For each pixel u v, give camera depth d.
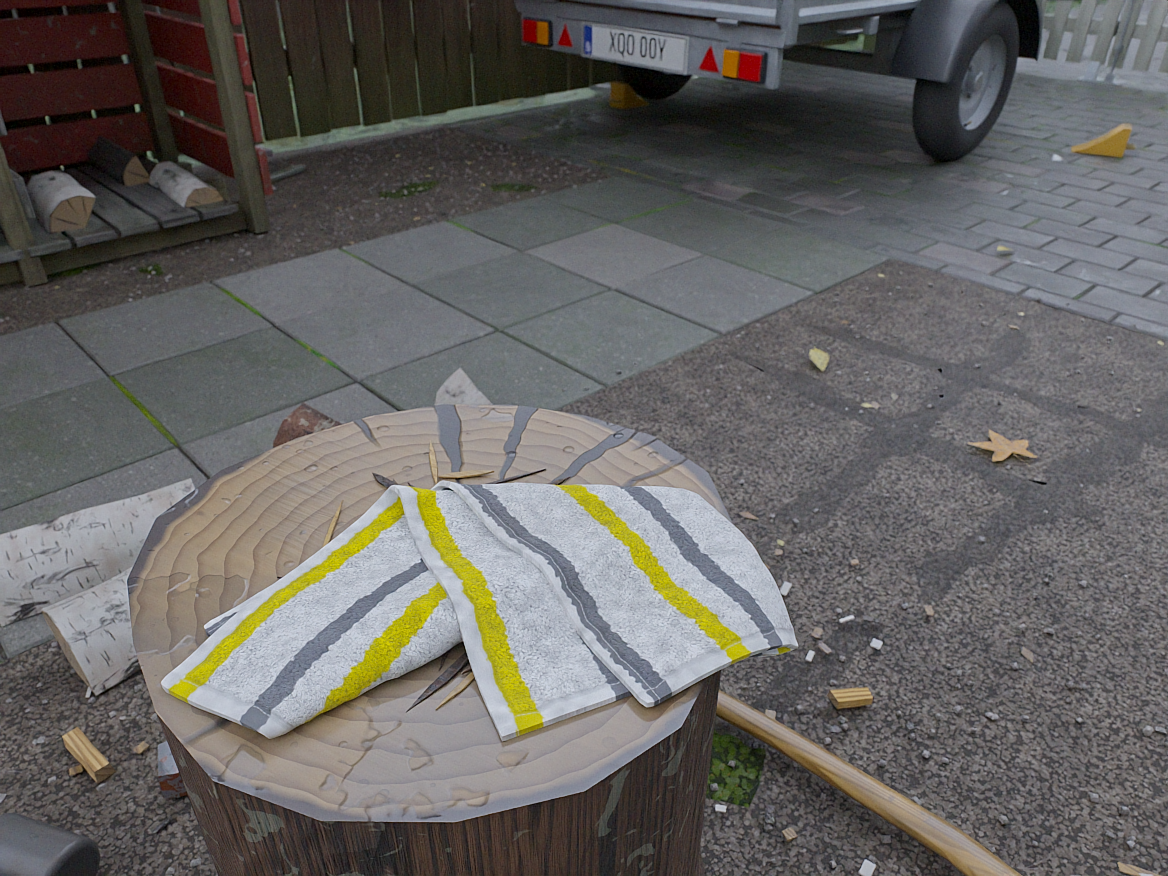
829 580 1.222
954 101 2.848
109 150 2.562
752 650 0.512
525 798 0.433
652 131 3.492
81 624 1.035
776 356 1.809
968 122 3.036
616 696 0.484
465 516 0.606
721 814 0.911
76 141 2.630
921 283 2.157
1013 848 0.882
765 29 2.465
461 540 0.587
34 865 0.783
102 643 1.039
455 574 0.540
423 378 1.712
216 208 2.314
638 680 0.487
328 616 0.515
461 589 0.525
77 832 0.883
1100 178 2.946
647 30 2.781
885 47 3.078
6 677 1.060
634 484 0.669
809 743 0.945
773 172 2.988
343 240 2.399
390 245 2.353
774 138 3.401
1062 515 1.352
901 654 1.105
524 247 2.344
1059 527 1.326
